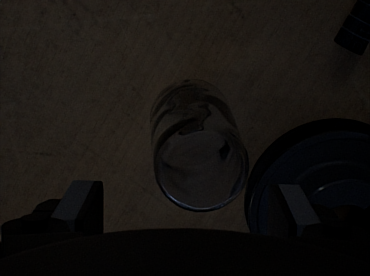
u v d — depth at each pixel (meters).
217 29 0.405
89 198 0.168
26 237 0.121
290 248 0.054
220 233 0.055
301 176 0.417
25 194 0.430
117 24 0.400
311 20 0.406
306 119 0.426
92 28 0.400
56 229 0.142
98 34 0.401
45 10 0.395
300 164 0.415
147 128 0.421
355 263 0.055
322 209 0.179
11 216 0.434
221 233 0.055
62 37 0.400
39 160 0.424
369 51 0.415
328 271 0.051
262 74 0.415
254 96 0.419
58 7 0.395
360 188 0.400
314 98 0.422
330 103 0.424
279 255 0.052
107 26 0.400
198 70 0.412
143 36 0.403
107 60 0.406
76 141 0.421
